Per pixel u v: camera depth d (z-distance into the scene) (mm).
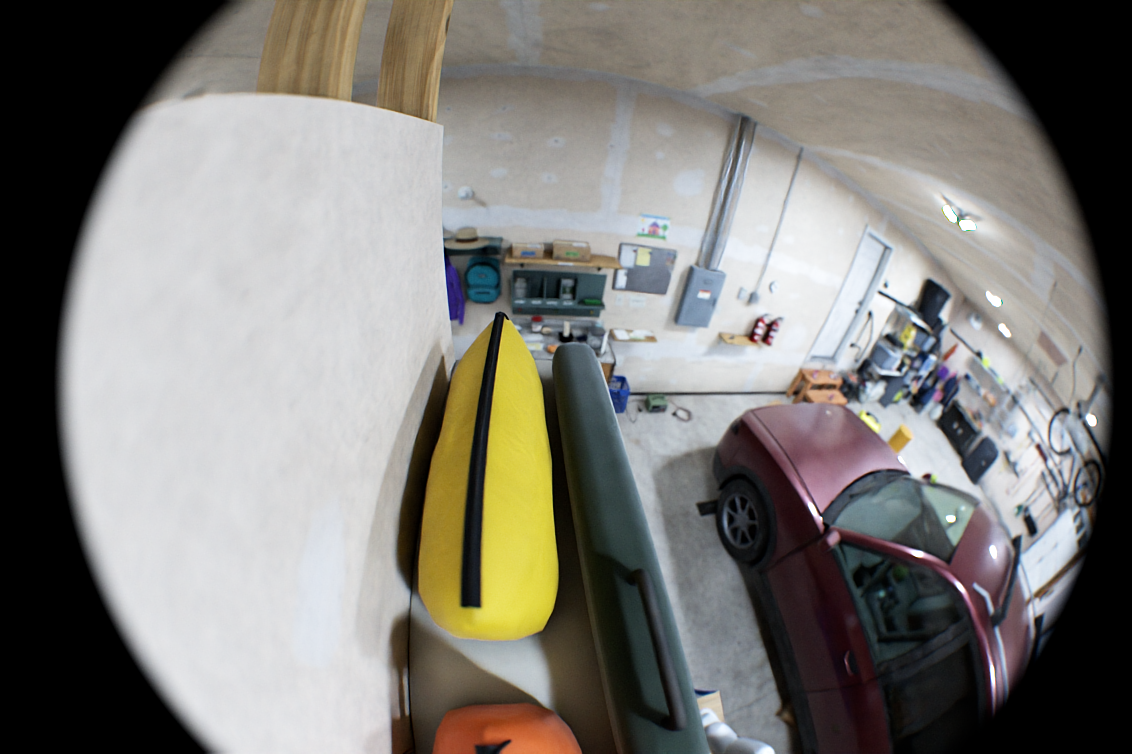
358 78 966
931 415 4434
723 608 1832
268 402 114
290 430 134
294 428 138
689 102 1624
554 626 286
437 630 254
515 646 260
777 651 1485
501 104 1532
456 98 1425
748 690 1262
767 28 427
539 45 999
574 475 381
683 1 431
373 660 155
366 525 220
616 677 197
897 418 4170
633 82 1508
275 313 116
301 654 80
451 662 228
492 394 346
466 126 1598
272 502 107
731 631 1674
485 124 1619
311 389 159
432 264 428
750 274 2749
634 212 2256
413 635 241
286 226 109
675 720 137
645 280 2680
